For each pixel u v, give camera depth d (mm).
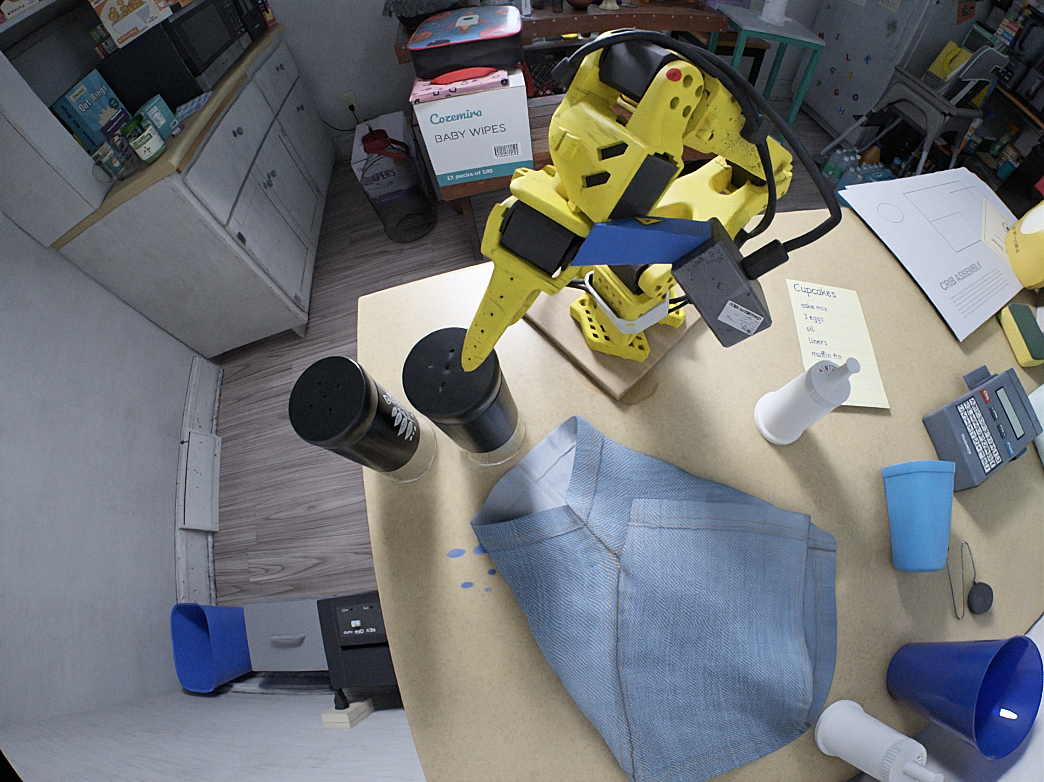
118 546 710
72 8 414
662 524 294
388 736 529
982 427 287
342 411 210
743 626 259
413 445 289
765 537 290
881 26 1282
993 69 801
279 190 1236
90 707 396
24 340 507
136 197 658
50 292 598
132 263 810
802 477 317
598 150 144
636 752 206
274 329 1354
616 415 347
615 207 148
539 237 164
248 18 952
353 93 1668
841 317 387
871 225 437
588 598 271
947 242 430
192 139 713
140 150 596
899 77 1142
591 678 234
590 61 137
